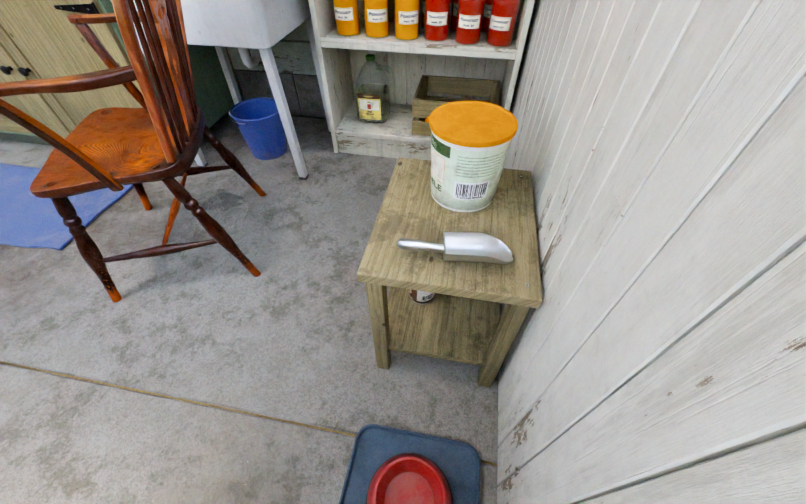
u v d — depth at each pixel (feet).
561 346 1.647
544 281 2.079
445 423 2.847
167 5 2.774
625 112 1.324
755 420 0.629
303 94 6.043
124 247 4.170
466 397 2.986
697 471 0.743
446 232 2.199
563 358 1.600
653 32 1.197
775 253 0.638
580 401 1.359
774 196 0.654
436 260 2.159
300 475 2.605
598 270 1.364
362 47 4.293
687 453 0.777
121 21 2.082
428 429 2.817
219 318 3.512
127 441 2.761
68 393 3.014
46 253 4.108
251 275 3.881
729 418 0.683
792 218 0.613
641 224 1.100
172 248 3.392
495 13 3.943
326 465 2.648
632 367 1.038
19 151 5.583
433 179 2.419
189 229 4.375
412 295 3.112
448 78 5.231
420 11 4.787
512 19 3.952
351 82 5.648
